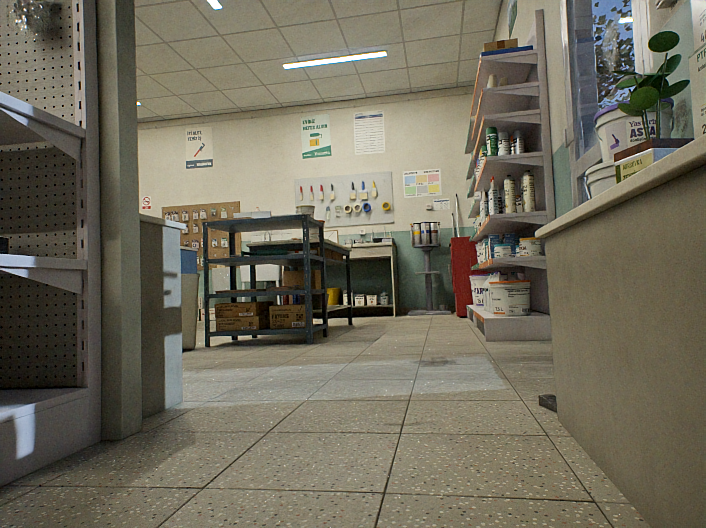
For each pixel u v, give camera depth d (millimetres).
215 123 6934
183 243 6894
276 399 1565
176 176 6997
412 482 858
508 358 2208
